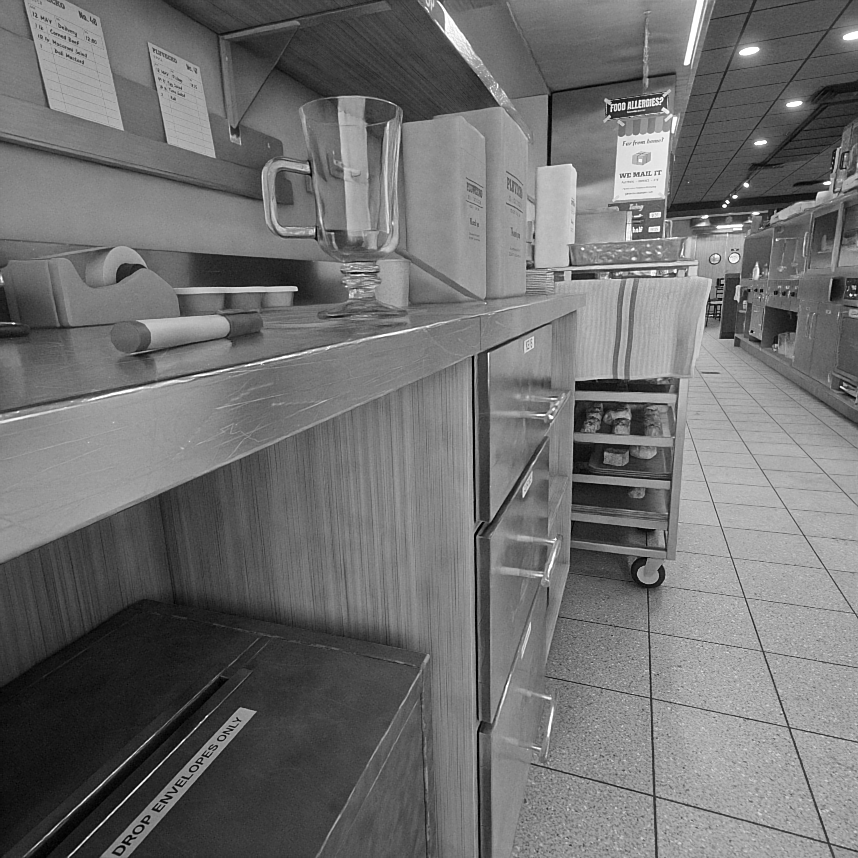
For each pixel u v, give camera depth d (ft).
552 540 2.871
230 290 2.374
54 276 1.529
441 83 3.367
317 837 1.292
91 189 2.102
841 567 6.106
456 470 1.915
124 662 1.927
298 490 2.158
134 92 2.239
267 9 2.442
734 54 15.618
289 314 1.880
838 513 7.477
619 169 11.201
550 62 9.806
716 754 3.764
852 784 3.534
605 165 11.273
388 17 2.541
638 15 8.231
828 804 3.405
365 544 2.111
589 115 11.172
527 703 3.003
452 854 2.310
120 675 1.863
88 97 2.048
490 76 3.441
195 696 1.745
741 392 15.503
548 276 4.503
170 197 2.448
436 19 2.542
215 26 2.584
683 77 10.799
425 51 2.911
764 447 10.446
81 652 1.997
